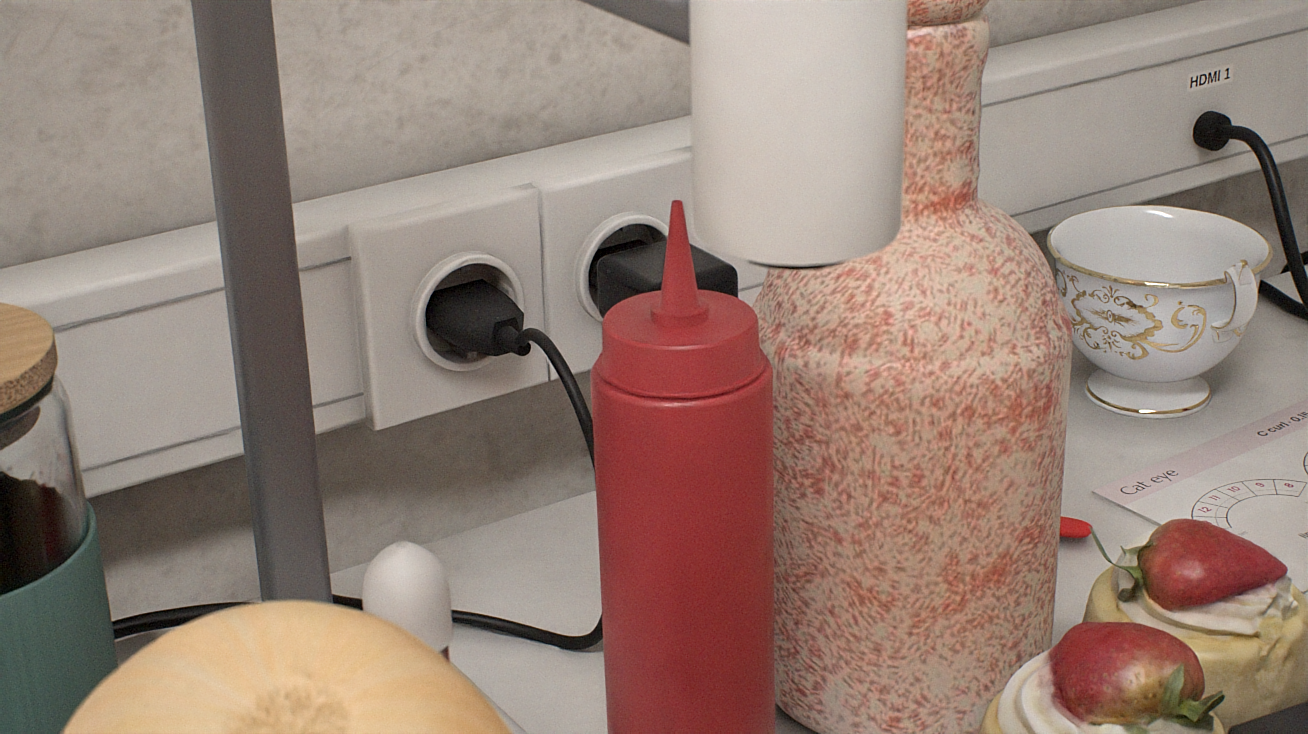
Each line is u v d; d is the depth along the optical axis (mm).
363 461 871
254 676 353
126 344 755
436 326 800
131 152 773
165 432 775
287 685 351
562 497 933
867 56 402
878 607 683
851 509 671
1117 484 882
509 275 815
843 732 708
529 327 835
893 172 418
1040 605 705
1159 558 706
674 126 884
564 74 861
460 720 356
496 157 857
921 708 696
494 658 777
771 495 636
